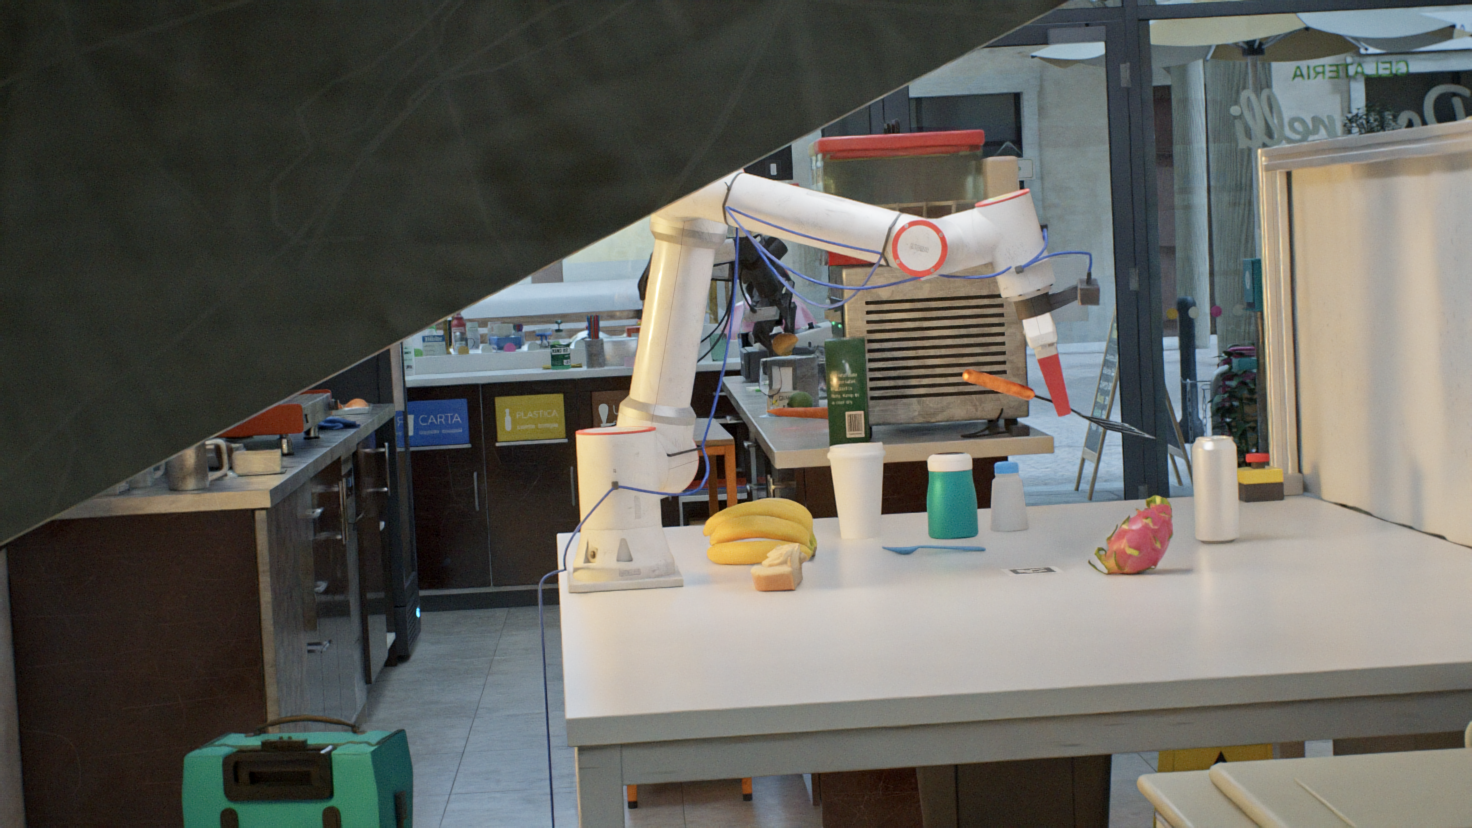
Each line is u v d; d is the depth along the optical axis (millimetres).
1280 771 2296
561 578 4177
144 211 144
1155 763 7180
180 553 6171
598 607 3820
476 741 8019
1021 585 3821
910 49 145
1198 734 2995
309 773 4899
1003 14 145
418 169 144
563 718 8334
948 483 4422
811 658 3261
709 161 145
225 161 144
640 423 4137
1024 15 145
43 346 144
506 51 144
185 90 144
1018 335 6459
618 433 4004
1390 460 4353
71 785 6193
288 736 4917
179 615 6179
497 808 7040
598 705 3006
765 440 6675
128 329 144
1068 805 5498
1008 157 6437
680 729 2946
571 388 10879
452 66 144
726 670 3204
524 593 10982
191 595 6178
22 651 6170
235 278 144
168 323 144
